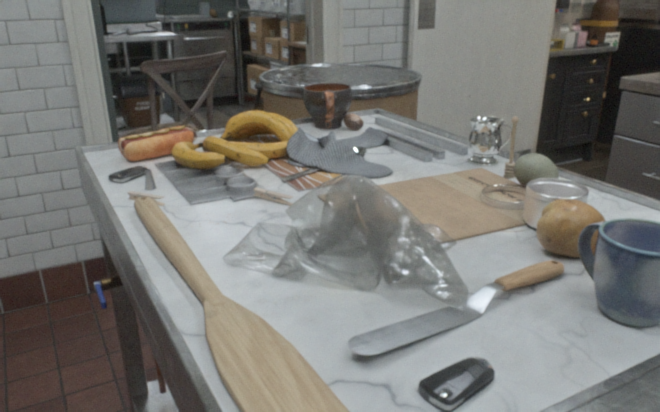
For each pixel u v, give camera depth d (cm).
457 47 280.1
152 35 377.4
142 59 591.8
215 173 102.2
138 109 401.8
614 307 58.3
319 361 53.7
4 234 215.4
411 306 62.6
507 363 53.2
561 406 46.1
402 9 267.4
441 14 269.0
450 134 127.4
